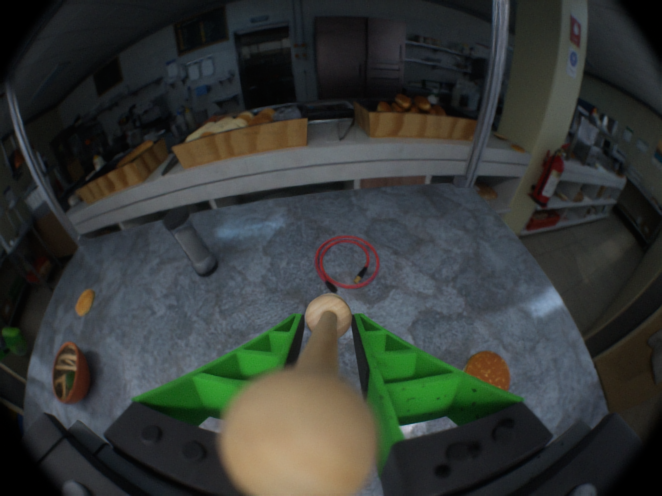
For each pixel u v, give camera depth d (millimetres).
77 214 775
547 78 640
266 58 5219
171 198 914
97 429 157
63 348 211
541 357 287
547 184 1004
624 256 1265
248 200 1424
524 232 1541
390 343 69
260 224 617
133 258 534
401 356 56
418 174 1041
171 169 883
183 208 394
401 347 63
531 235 1673
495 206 1306
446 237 552
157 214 1334
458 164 1016
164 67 2223
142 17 1086
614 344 439
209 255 471
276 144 879
